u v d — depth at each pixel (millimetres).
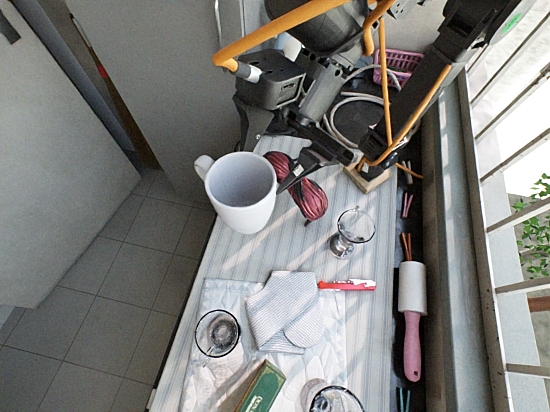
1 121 922
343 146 288
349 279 579
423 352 541
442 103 704
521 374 402
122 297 1394
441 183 601
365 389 502
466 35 409
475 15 376
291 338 530
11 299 1213
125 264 1470
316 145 295
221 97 827
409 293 546
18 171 1028
